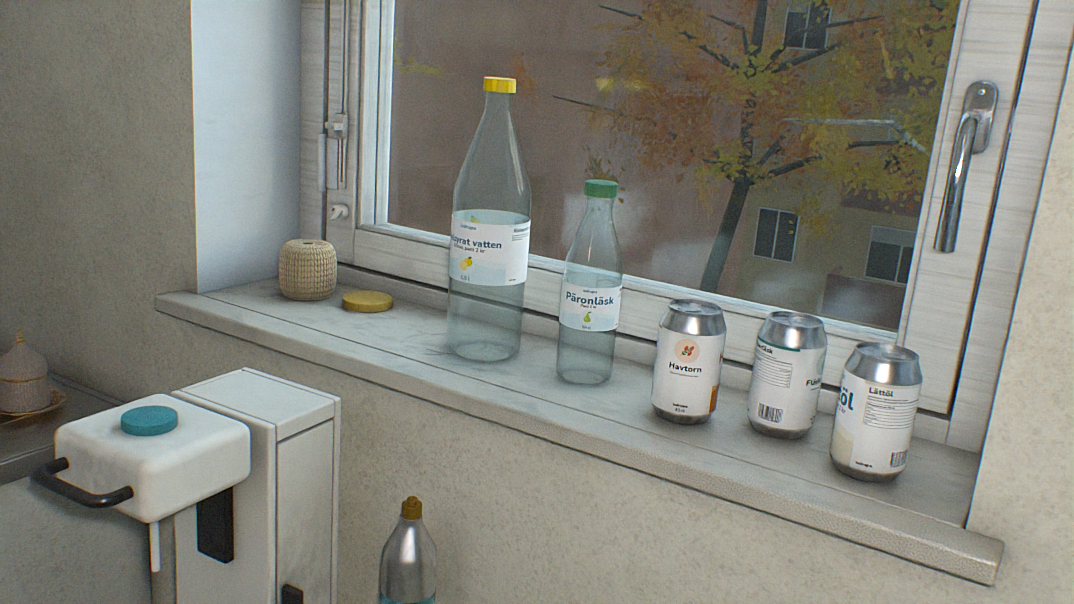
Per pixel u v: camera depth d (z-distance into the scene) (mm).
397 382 1017
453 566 1087
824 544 838
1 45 1375
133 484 815
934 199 906
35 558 1255
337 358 1060
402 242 1277
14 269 1472
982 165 878
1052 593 743
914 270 934
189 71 1167
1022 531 746
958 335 918
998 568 741
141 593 1419
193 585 1032
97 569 1342
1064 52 823
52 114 1339
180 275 1254
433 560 1010
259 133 1274
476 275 1030
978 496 759
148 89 1216
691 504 903
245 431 899
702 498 895
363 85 1269
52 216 1388
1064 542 731
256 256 1315
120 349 1360
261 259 1324
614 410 957
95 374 1407
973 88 864
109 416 893
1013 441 737
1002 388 734
